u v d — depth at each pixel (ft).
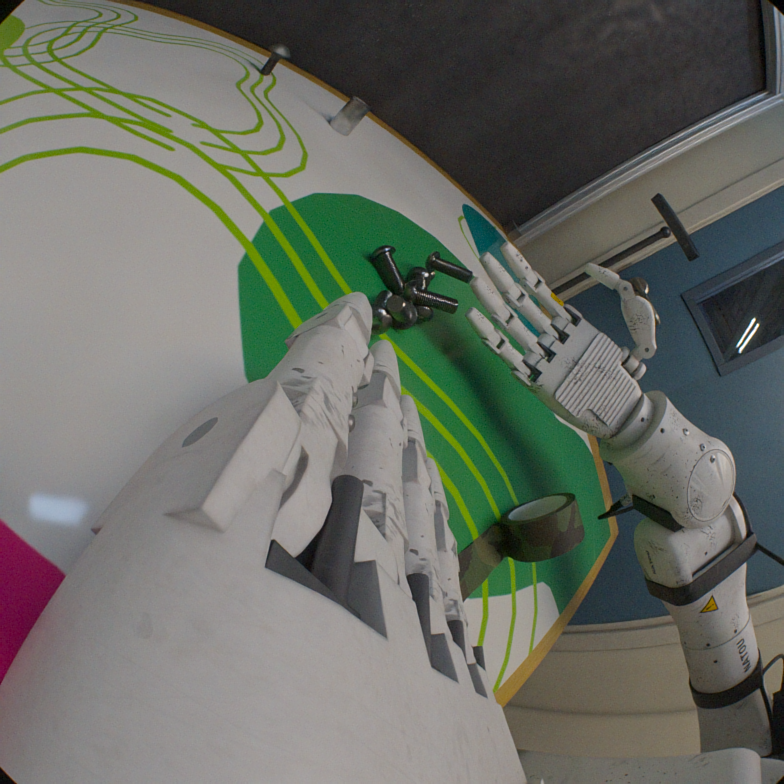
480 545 0.662
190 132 0.484
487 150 1.839
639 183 2.119
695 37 0.593
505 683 0.547
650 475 0.635
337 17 0.877
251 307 0.479
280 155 0.684
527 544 0.633
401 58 1.173
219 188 0.504
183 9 0.564
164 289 0.375
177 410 0.345
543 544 0.611
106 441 0.267
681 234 1.512
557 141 1.742
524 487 0.917
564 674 1.997
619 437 0.698
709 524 0.546
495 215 2.442
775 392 1.276
